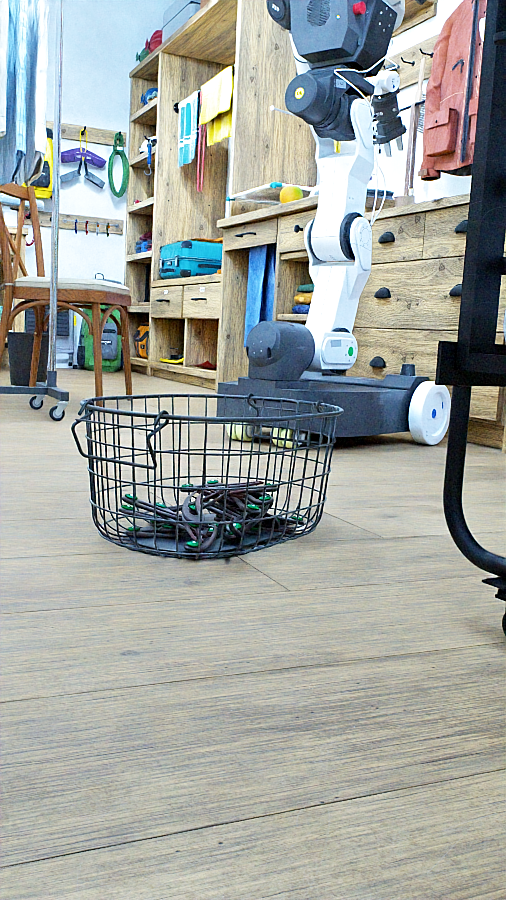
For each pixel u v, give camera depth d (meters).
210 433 2.744
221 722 0.719
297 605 1.043
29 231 5.994
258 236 4.049
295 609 1.027
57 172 2.905
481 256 0.965
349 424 2.504
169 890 0.500
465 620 1.021
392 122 3.082
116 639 0.896
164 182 5.624
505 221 0.976
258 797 0.606
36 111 2.648
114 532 1.359
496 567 0.963
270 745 0.684
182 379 5.263
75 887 0.498
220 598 1.053
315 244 2.677
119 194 6.091
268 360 2.455
